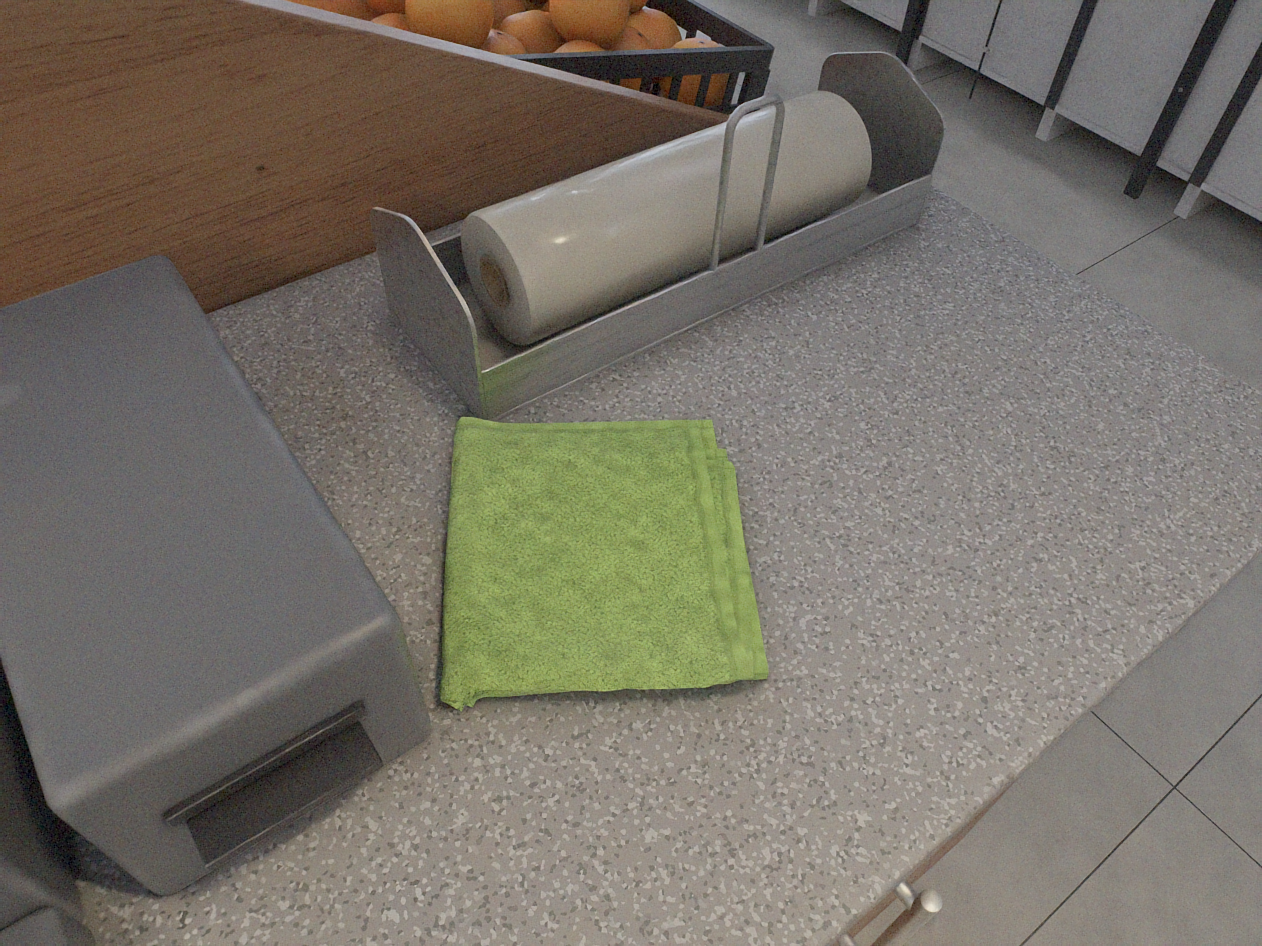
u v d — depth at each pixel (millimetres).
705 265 643
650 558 488
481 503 508
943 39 2679
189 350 444
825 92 676
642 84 840
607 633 456
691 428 561
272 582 359
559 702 449
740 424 577
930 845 410
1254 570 1606
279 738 352
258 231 617
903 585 502
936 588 501
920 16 2694
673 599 471
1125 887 1243
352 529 513
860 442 571
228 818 349
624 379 600
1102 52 2314
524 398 573
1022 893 1234
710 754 434
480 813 412
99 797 309
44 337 447
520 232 549
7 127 486
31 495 383
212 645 340
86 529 372
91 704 323
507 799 417
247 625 346
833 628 482
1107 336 647
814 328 641
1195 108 2189
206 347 446
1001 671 469
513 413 576
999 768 434
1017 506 541
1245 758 1372
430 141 653
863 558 513
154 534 372
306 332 619
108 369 434
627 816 414
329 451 550
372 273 663
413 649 465
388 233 555
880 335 638
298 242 641
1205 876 1255
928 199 754
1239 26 2031
